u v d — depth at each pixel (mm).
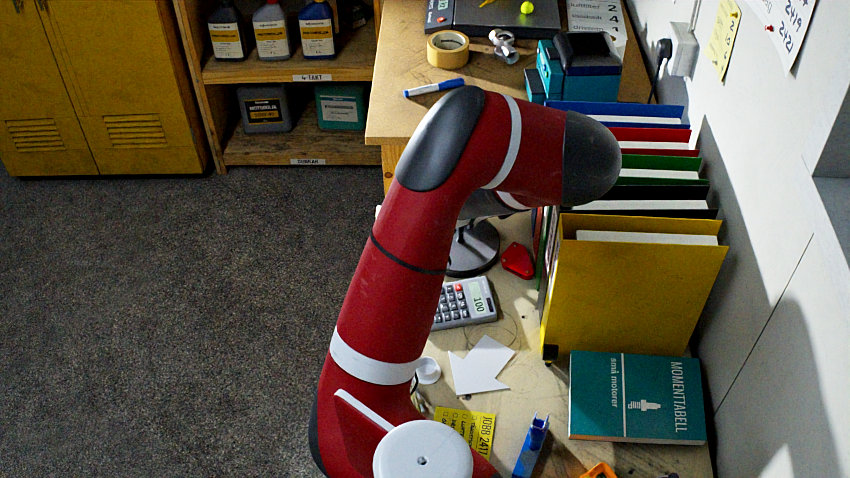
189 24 2311
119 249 2571
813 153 895
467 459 598
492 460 1239
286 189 2752
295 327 2342
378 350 832
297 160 2749
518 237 1572
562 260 1180
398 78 1699
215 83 2489
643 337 1324
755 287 1104
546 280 1337
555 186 806
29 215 2696
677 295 1228
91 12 2196
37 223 2666
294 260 2525
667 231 1195
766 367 1046
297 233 2606
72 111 2504
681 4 1466
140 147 2628
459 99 760
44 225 2658
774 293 1029
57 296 2430
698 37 1368
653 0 1684
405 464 594
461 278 1502
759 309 1084
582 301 1255
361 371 844
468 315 1418
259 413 2137
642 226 1190
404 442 607
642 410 1246
